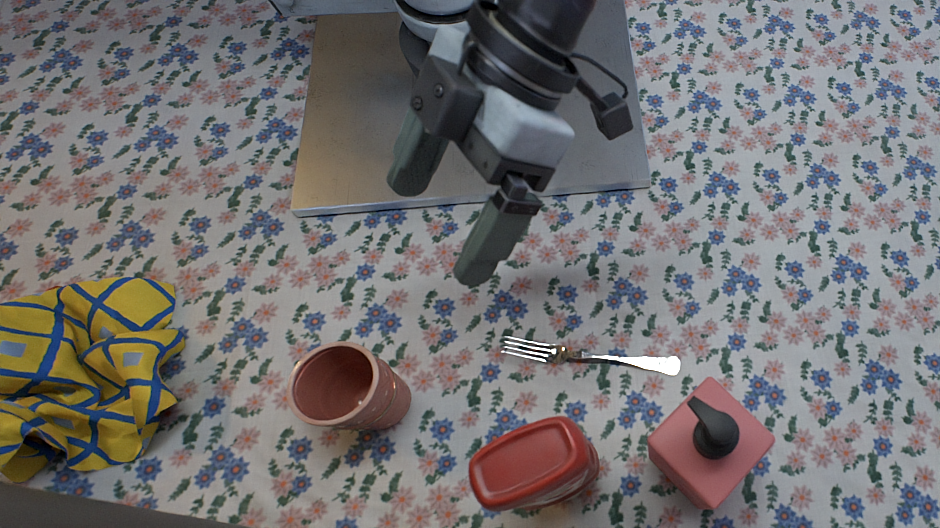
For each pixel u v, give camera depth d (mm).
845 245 609
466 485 485
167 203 568
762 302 575
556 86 297
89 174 575
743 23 729
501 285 560
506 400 516
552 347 538
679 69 690
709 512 491
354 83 625
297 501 470
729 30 722
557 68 291
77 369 468
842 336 566
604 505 487
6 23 641
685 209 611
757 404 532
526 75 283
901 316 580
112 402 489
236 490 470
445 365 525
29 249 539
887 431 532
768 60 707
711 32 718
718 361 546
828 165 649
